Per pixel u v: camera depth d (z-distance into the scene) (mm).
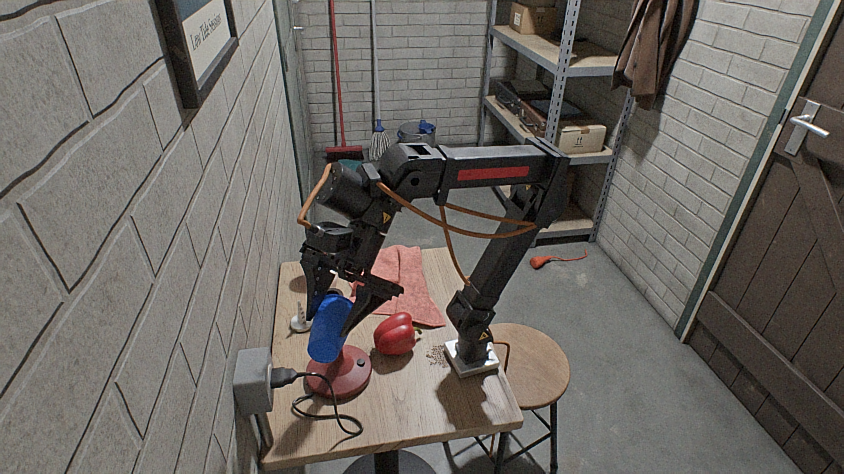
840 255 1347
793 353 1538
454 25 3327
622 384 1833
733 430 1673
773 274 1584
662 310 2148
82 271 309
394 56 3366
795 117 1388
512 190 808
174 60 520
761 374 1643
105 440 318
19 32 267
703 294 1875
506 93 2910
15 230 249
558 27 2871
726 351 1814
